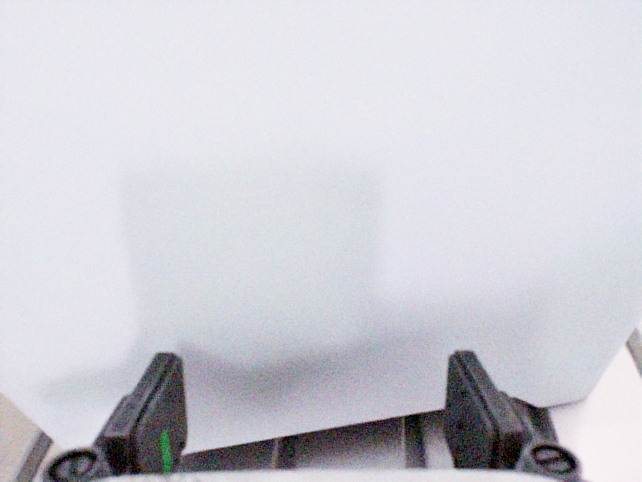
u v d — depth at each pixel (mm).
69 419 174
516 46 105
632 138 127
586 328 186
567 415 224
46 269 127
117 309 141
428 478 81
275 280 143
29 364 151
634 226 151
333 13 95
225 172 115
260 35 96
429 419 227
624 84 116
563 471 104
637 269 166
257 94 104
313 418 201
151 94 100
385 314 162
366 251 140
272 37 96
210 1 90
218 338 157
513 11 100
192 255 131
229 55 97
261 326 156
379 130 114
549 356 196
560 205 140
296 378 179
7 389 161
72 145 105
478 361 140
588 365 206
